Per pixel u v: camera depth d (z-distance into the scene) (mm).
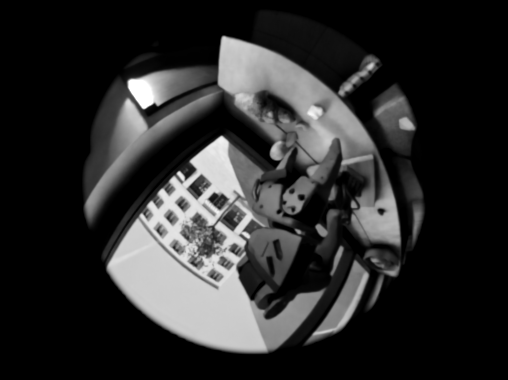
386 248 165
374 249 195
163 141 173
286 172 105
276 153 217
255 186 114
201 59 230
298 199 63
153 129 131
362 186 133
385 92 88
